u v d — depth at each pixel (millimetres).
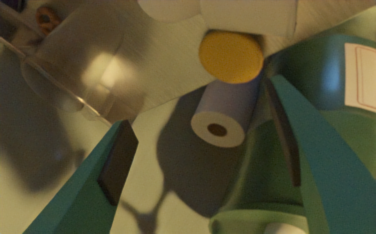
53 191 509
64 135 530
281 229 231
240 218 293
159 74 400
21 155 508
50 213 66
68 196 68
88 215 69
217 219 340
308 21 183
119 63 442
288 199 210
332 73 230
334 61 233
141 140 562
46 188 507
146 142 563
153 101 464
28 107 525
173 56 351
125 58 422
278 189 226
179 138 582
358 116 184
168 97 428
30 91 531
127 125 91
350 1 137
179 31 311
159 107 584
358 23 224
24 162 507
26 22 509
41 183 507
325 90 229
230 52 263
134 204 536
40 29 481
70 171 521
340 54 229
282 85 53
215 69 297
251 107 439
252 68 255
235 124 427
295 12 137
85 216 68
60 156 522
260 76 460
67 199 67
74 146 531
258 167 270
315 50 265
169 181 560
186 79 369
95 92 520
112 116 519
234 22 183
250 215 271
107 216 75
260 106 340
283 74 308
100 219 72
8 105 519
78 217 65
